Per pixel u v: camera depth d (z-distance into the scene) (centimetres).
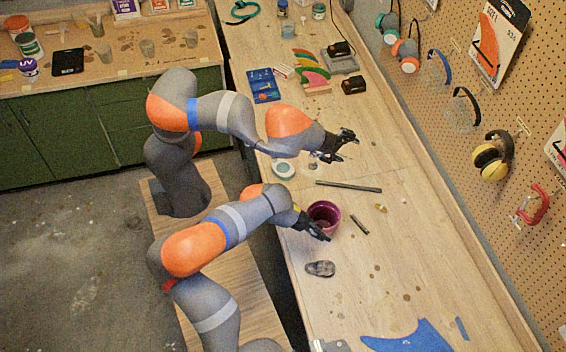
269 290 277.2
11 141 278.1
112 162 313.1
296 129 140.6
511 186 156.9
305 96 248.0
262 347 136.5
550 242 143.7
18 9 277.9
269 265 287.0
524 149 146.8
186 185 201.6
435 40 185.4
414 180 214.6
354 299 180.0
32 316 267.6
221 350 129.7
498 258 172.8
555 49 126.5
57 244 295.7
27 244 295.5
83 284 279.4
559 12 122.7
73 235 299.6
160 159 184.0
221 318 129.9
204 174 228.9
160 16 284.1
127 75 259.2
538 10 129.7
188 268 124.9
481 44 150.3
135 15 281.5
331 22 287.6
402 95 224.5
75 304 271.9
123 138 298.4
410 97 216.6
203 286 133.3
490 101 158.8
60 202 314.9
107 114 279.9
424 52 195.8
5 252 292.2
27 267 286.0
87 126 283.4
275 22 287.6
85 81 255.5
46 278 281.7
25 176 303.5
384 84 241.5
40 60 265.6
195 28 283.8
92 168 312.9
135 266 286.5
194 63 264.3
